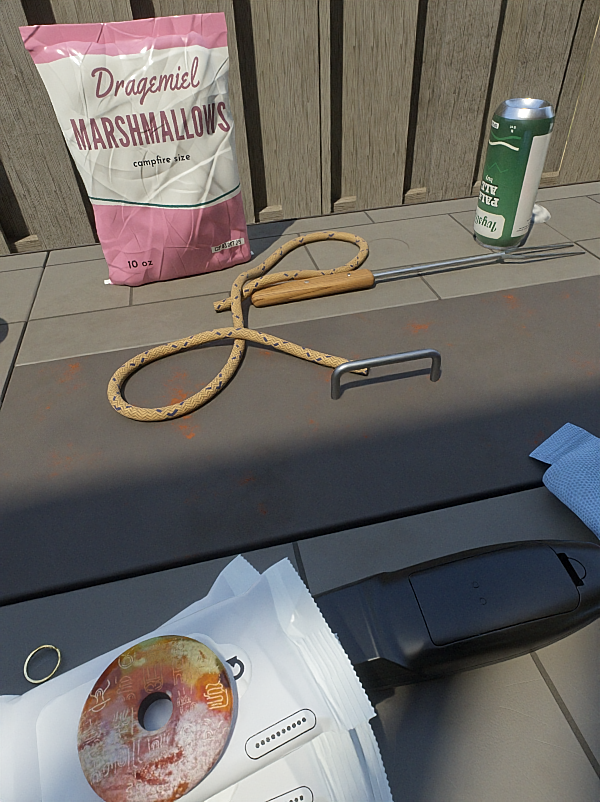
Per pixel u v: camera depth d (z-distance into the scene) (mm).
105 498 375
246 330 497
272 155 1449
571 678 275
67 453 410
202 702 189
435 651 257
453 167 1530
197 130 533
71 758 187
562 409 428
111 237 577
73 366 498
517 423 418
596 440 396
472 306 554
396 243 683
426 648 258
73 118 500
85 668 210
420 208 770
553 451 387
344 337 519
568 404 433
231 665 207
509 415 425
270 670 205
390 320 539
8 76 1163
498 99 1494
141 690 194
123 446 414
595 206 753
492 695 270
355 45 1329
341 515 356
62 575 329
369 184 1504
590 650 285
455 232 702
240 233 625
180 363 495
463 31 1314
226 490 376
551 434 407
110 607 314
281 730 190
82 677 207
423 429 417
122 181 537
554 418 421
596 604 267
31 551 343
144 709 195
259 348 510
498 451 396
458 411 431
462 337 512
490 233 643
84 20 1132
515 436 407
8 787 183
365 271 589
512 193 606
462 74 1376
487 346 499
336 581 321
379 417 429
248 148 1424
